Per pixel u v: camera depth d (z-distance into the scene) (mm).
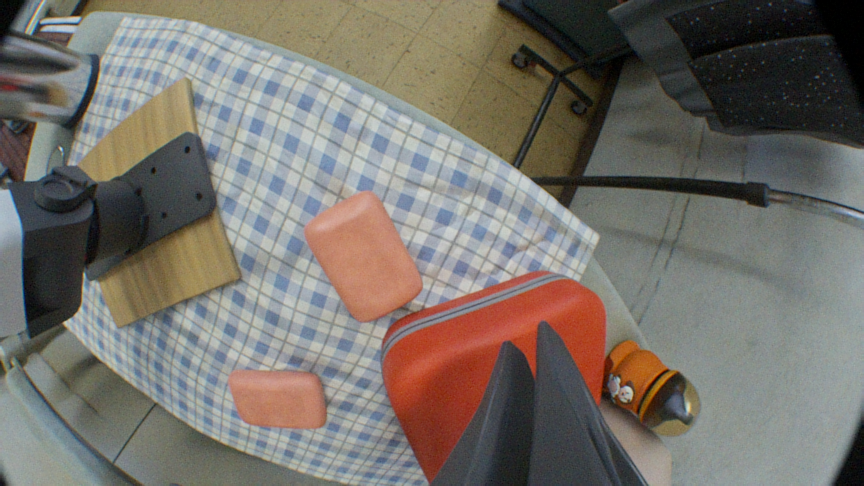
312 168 214
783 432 142
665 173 701
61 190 72
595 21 808
